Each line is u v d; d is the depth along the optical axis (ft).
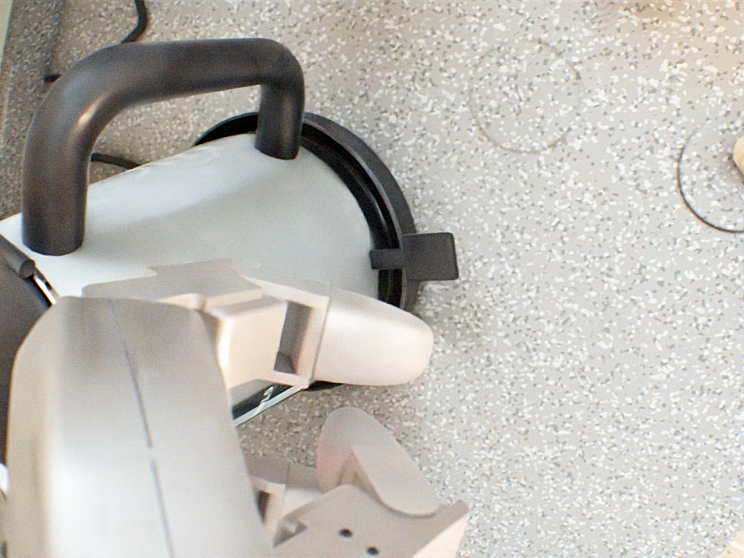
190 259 0.810
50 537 0.230
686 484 1.167
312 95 1.248
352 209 1.124
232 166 0.999
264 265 0.910
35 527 0.235
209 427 0.311
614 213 1.098
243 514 0.287
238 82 0.859
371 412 1.384
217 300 0.464
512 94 1.110
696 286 1.076
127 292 0.417
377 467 0.471
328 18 1.196
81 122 0.630
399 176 1.224
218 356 0.459
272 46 0.916
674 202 1.056
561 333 1.186
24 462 0.261
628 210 1.088
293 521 0.396
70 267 0.684
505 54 1.097
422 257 1.098
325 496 0.435
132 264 0.742
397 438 1.377
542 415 1.240
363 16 1.170
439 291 1.254
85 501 0.245
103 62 0.645
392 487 0.449
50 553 0.226
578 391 1.201
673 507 1.188
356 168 1.185
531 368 1.224
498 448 1.294
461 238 1.210
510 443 1.281
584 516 1.263
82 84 0.627
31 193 0.638
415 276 1.111
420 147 1.195
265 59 0.893
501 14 1.081
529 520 1.311
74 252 0.701
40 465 0.252
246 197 0.951
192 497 0.272
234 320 0.459
